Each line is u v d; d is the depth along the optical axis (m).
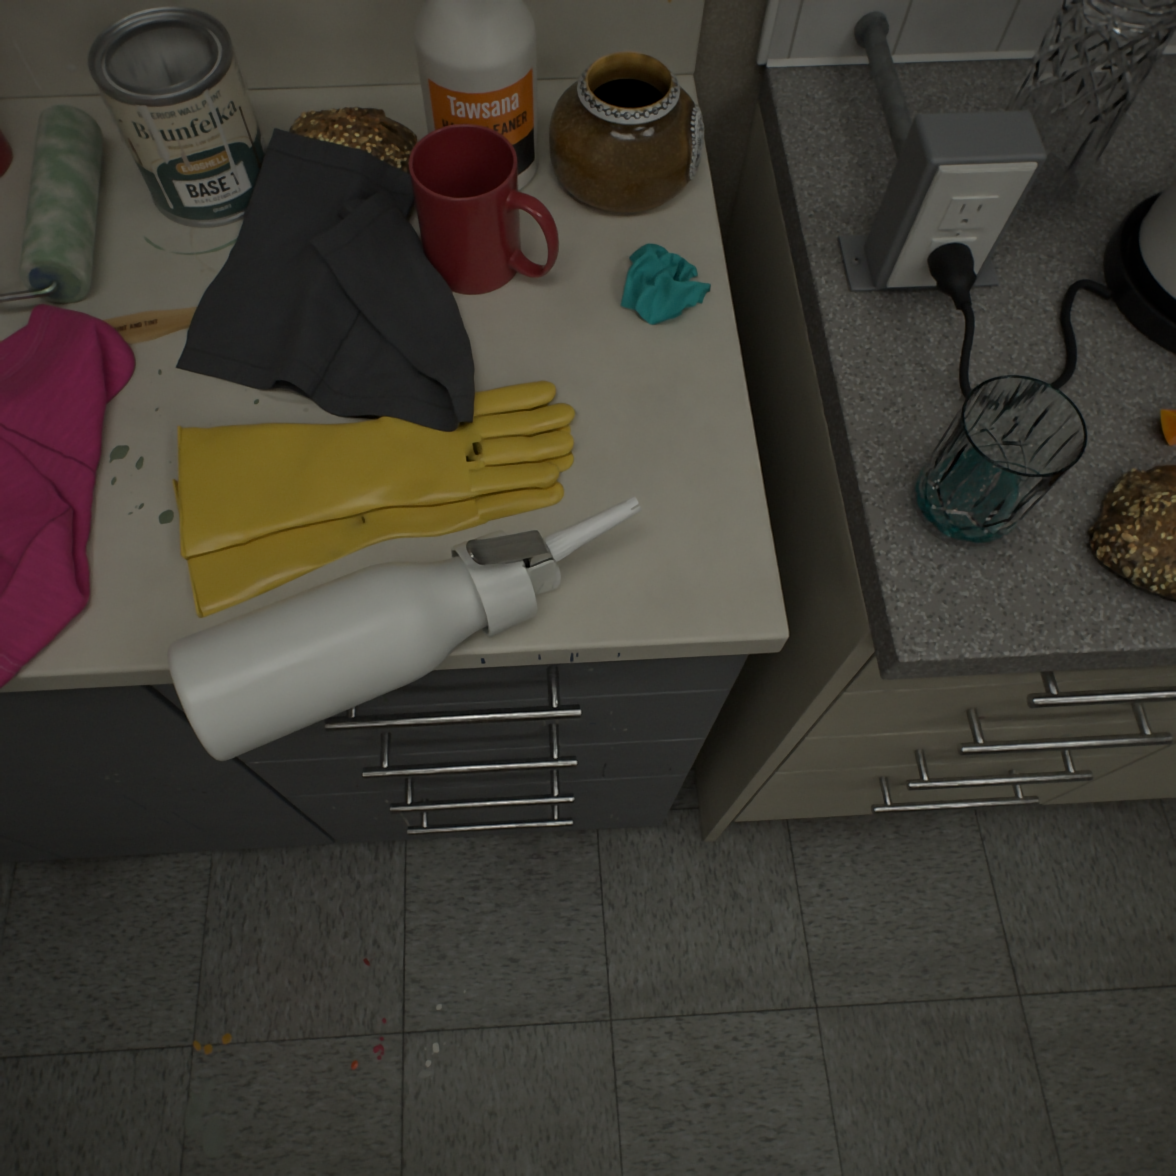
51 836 1.209
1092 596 0.651
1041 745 0.863
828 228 0.794
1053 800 1.315
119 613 0.643
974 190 0.668
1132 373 0.732
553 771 1.018
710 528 0.672
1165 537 0.634
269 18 0.804
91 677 0.633
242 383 0.721
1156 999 1.375
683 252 0.783
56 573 0.624
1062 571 0.659
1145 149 0.836
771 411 0.925
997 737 0.982
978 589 0.653
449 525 0.669
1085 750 1.056
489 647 0.633
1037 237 0.791
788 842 1.468
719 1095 1.321
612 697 0.822
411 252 0.738
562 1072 1.332
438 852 1.459
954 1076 1.332
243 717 0.540
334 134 0.779
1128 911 1.426
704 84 0.905
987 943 1.406
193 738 0.862
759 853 1.460
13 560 0.638
